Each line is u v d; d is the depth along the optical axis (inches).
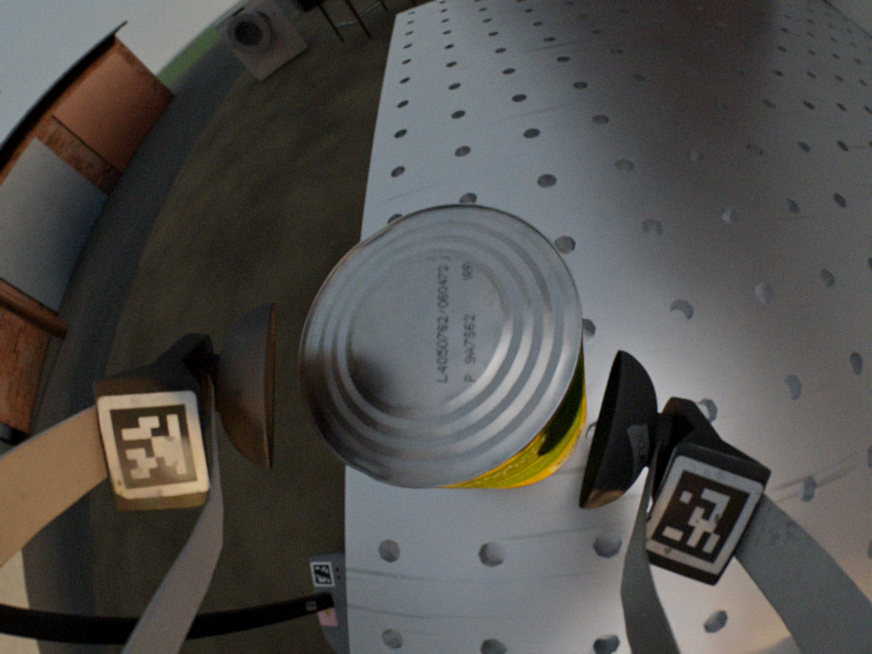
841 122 5.55
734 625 3.50
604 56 10.15
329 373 3.89
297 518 37.69
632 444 2.61
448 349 3.46
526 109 10.20
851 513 3.11
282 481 40.39
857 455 3.50
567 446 5.01
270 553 36.95
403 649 5.58
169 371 2.07
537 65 11.07
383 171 11.32
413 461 3.18
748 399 5.18
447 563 6.16
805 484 4.25
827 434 4.08
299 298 51.19
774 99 6.93
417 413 3.33
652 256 7.02
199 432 2.10
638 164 7.99
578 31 11.34
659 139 8.03
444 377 3.37
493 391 3.15
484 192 9.38
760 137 6.80
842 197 5.19
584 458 6.09
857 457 3.49
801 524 3.71
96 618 8.91
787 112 6.60
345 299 4.22
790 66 6.99
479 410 3.13
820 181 5.62
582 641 4.61
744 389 5.28
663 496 2.07
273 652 30.91
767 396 5.01
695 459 1.99
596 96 9.44
